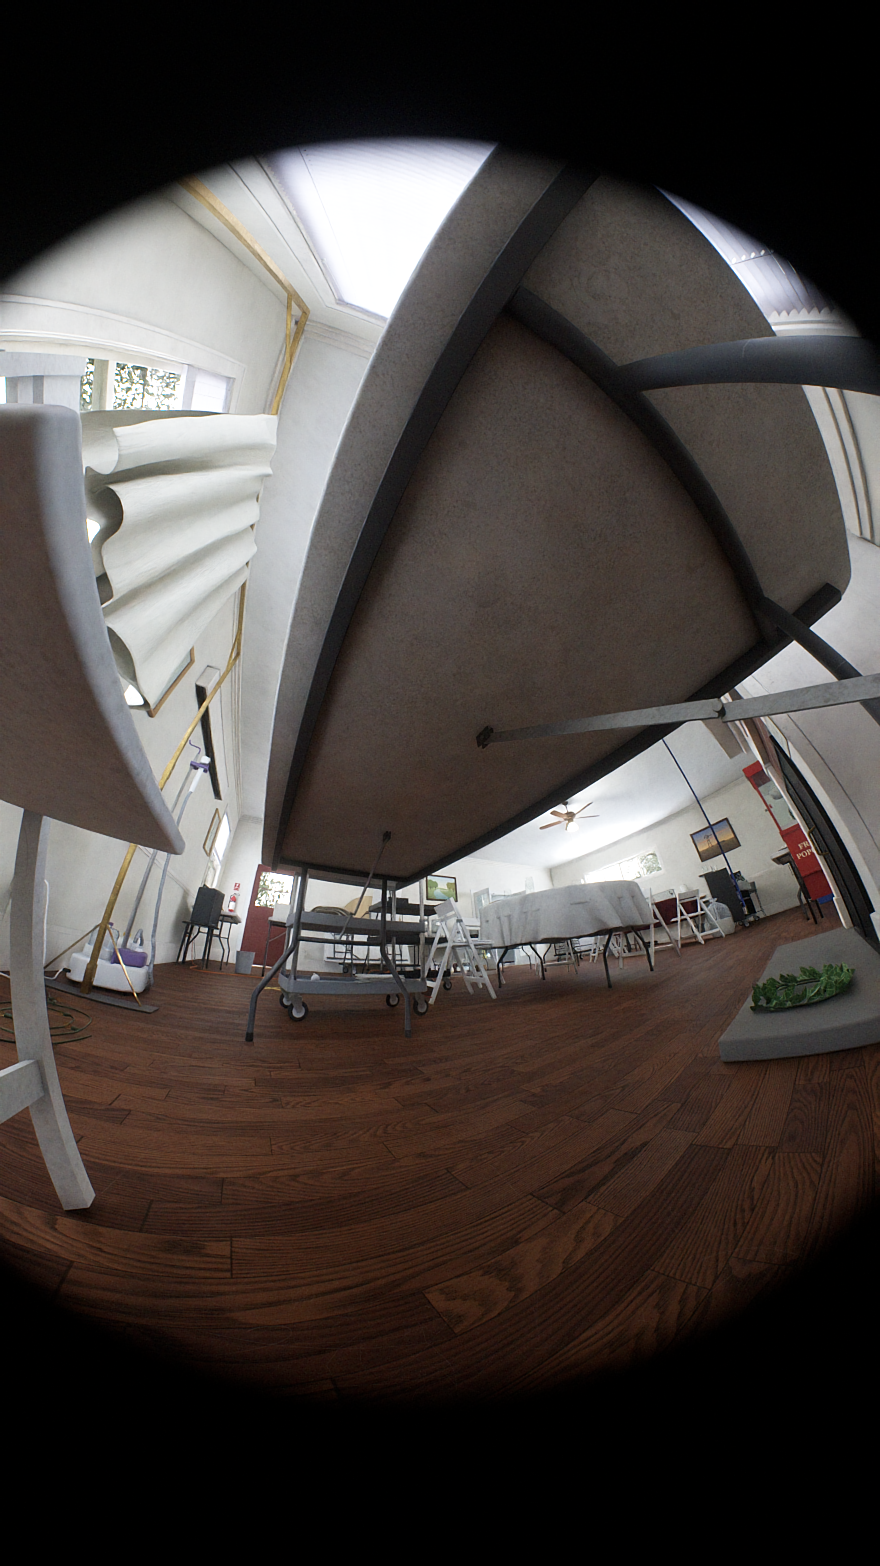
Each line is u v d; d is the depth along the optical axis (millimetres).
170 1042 567
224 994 1467
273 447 911
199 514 776
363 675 429
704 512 190
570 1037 762
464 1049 785
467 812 799
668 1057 434
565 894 1932
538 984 2366
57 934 861
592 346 99
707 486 165
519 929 2003
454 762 610
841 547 154
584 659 393
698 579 266
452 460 207
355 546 257
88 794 180
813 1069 159
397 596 329
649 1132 225
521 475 213
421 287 84
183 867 2792
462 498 237
